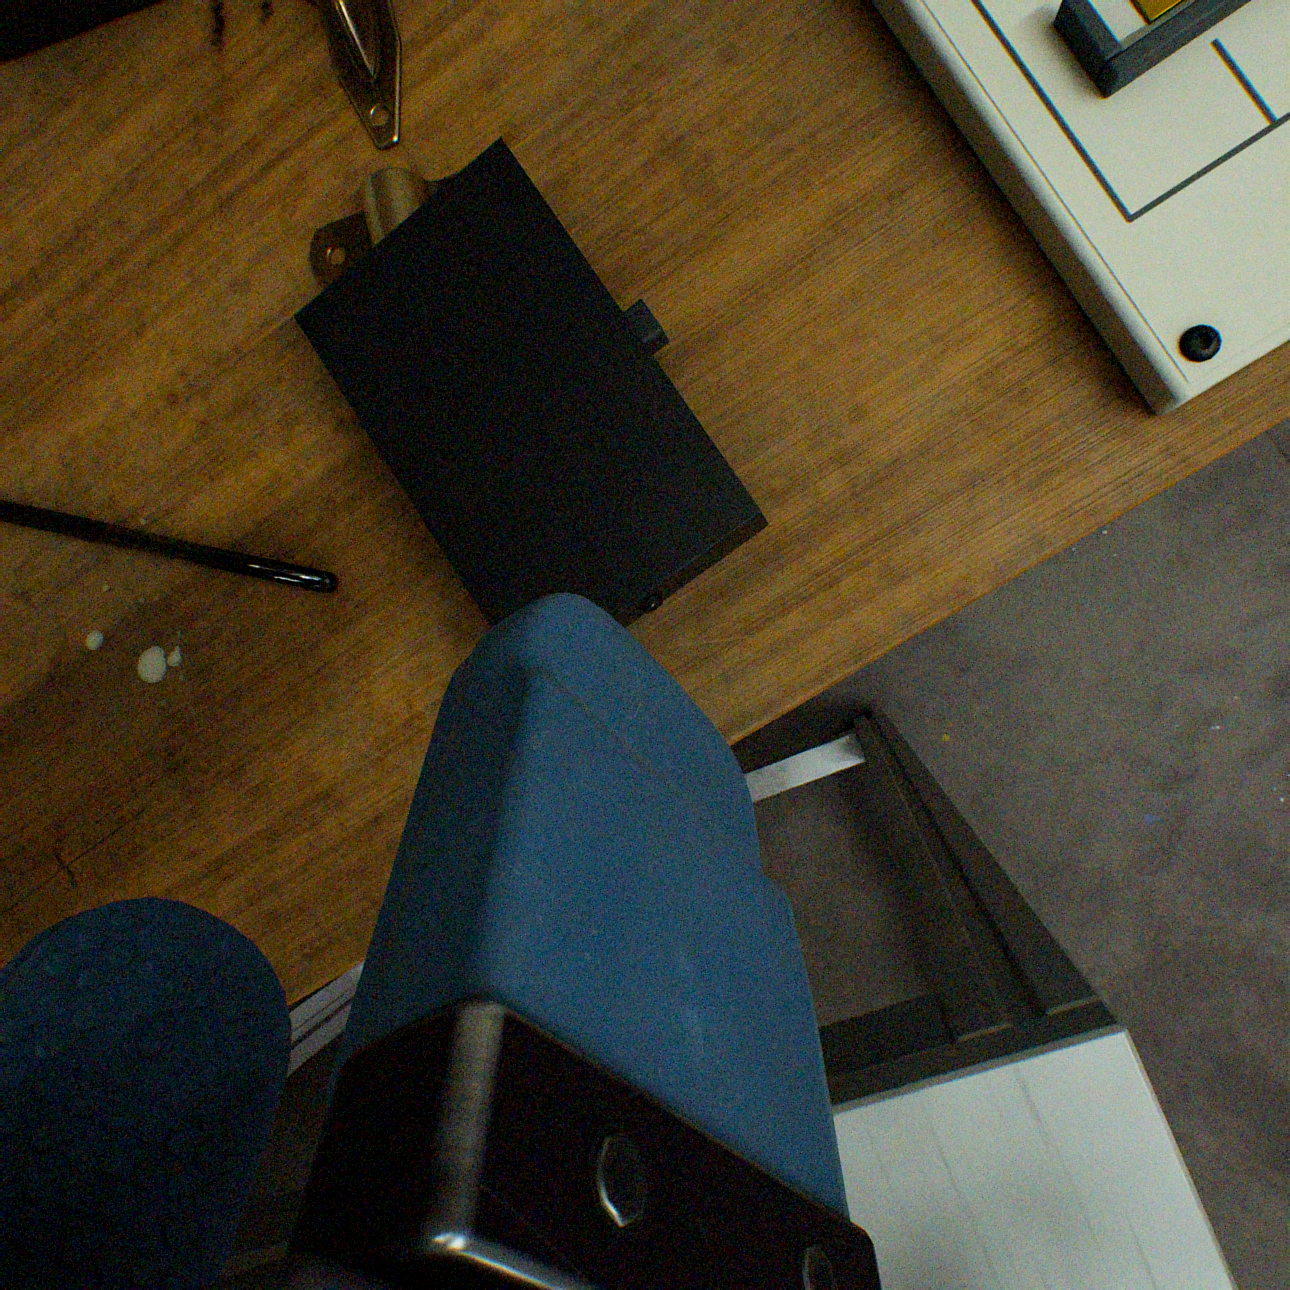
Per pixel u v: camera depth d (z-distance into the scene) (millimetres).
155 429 252
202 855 248
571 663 73
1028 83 188
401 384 208
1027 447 203
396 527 236
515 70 230
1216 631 1002
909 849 408
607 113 224
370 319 209
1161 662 1013
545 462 200
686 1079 53
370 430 209
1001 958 273
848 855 1086
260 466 245
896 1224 209
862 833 1083
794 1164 59
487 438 203
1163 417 197
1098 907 1026
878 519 210
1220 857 999
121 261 255
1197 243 181
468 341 204
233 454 247
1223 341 180
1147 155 183
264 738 244
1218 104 180
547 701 63
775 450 215
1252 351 179
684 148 220
